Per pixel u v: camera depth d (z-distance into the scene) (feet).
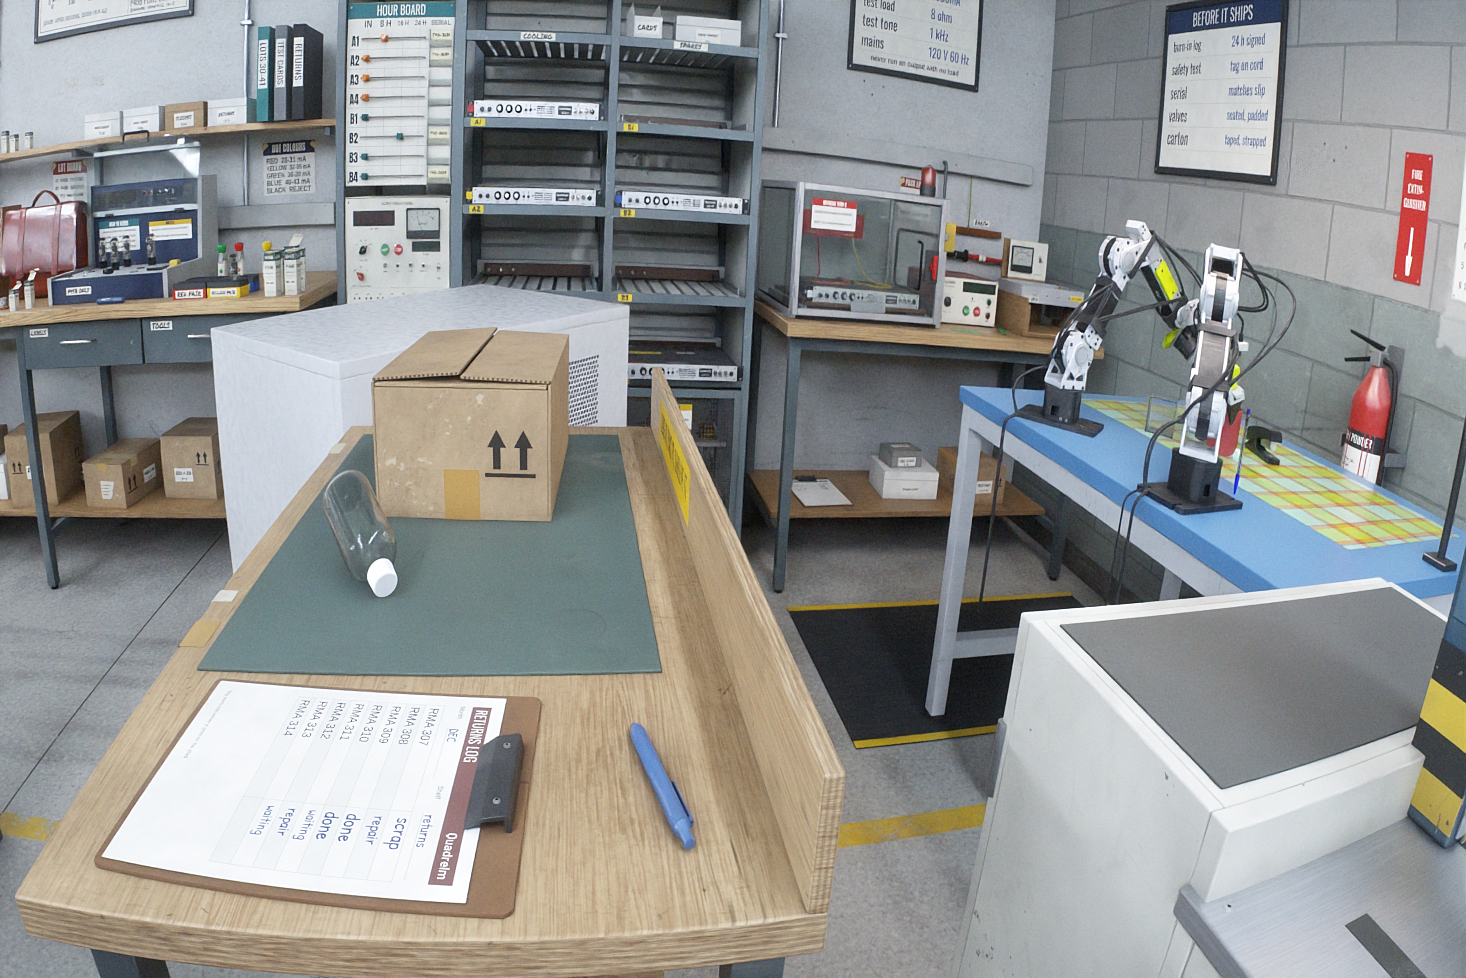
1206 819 1.559
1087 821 2.007
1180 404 7.484
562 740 2.092
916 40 10.896
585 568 3.008
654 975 3.906
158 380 9.937
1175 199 8.887
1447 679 1.612
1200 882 1.558
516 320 6.272
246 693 2.053
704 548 2.890
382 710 2.085
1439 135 5.118
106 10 8.441
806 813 1.633
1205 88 8.141
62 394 9.606
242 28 9.058
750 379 11.440
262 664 2.200
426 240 8.489
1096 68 10.295
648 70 10.366
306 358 4.854
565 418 4.096
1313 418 6.895
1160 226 9.203
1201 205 8.433
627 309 7.300
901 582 10.647
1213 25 7.884
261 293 8.135
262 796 1.707
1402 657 2.147
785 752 1.801
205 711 1.948
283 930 1.401
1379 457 5.786
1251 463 5.657
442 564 2.929
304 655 2.277
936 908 5.601
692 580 3.014
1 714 5.933
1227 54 7.717
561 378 3.765
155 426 10.079
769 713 1.950
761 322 11.259
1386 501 5.086
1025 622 2.377
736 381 9.604
